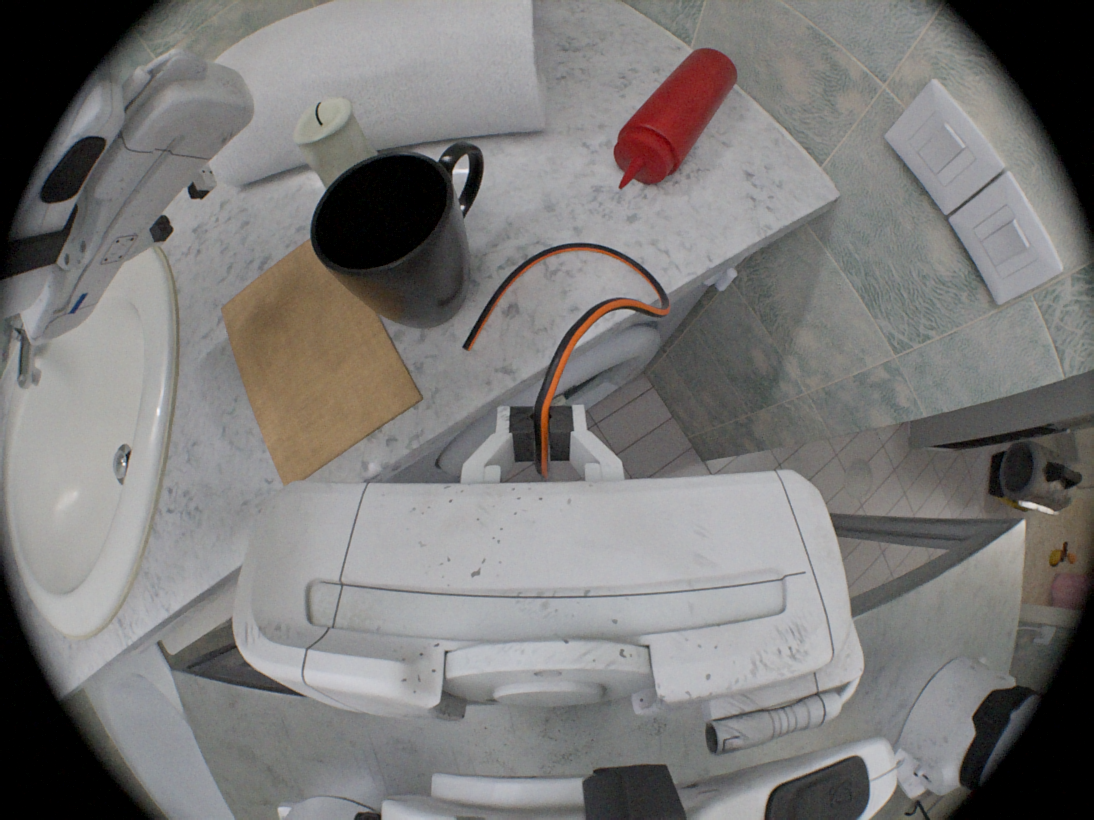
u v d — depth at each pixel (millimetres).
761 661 96
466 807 66
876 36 176
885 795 51
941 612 301
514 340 303
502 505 135
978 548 317
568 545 125
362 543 124
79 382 371
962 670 264
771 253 491
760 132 340
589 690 100
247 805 260
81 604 246
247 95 143
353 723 290
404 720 292
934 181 218
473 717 294
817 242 406
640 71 352
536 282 310
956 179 196
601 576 118
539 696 102
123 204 127
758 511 132
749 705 98
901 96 199
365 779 279
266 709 288
